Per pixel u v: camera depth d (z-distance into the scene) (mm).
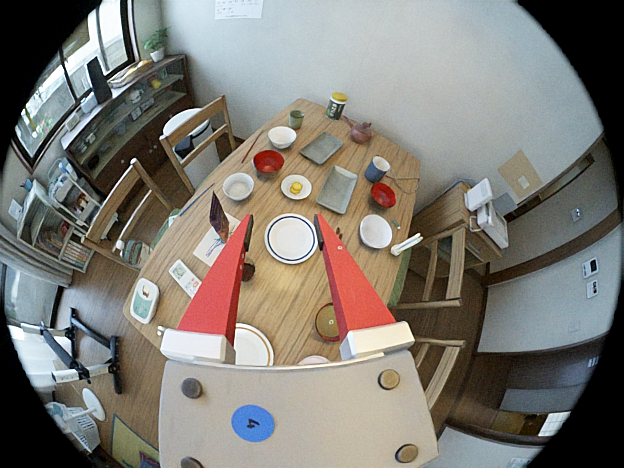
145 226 1181
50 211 480
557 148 299
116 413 515
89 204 726
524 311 925
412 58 532
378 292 629
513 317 1030
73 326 641
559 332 412
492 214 720
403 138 941
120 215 1149
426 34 388
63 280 674
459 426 838
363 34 526
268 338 516
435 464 598
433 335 1315
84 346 652
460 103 584
